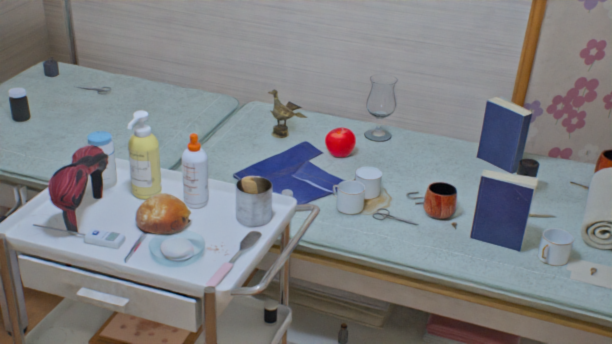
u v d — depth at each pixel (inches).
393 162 86.64
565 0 89.33
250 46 115.83
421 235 75.32
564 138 99.26
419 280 74.68
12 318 67.41
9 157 85.03
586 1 89.78
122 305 61.65
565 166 86.58
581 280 70.32
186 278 61.50
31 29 123.31
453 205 76.44
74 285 63.58
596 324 70.64
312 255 77.30
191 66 120.98
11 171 84.16
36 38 124.81
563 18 90.46
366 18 107.71
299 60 114.27
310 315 90.68
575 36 91.90
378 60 110.16
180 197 70.80
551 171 85.76
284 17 111.71
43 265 63.59
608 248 73.94
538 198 81.29
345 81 113.47
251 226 67.34
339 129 86.26
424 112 111.75
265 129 91.50
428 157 87.36
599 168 83.23
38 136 88.77
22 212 67.00
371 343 87.29
